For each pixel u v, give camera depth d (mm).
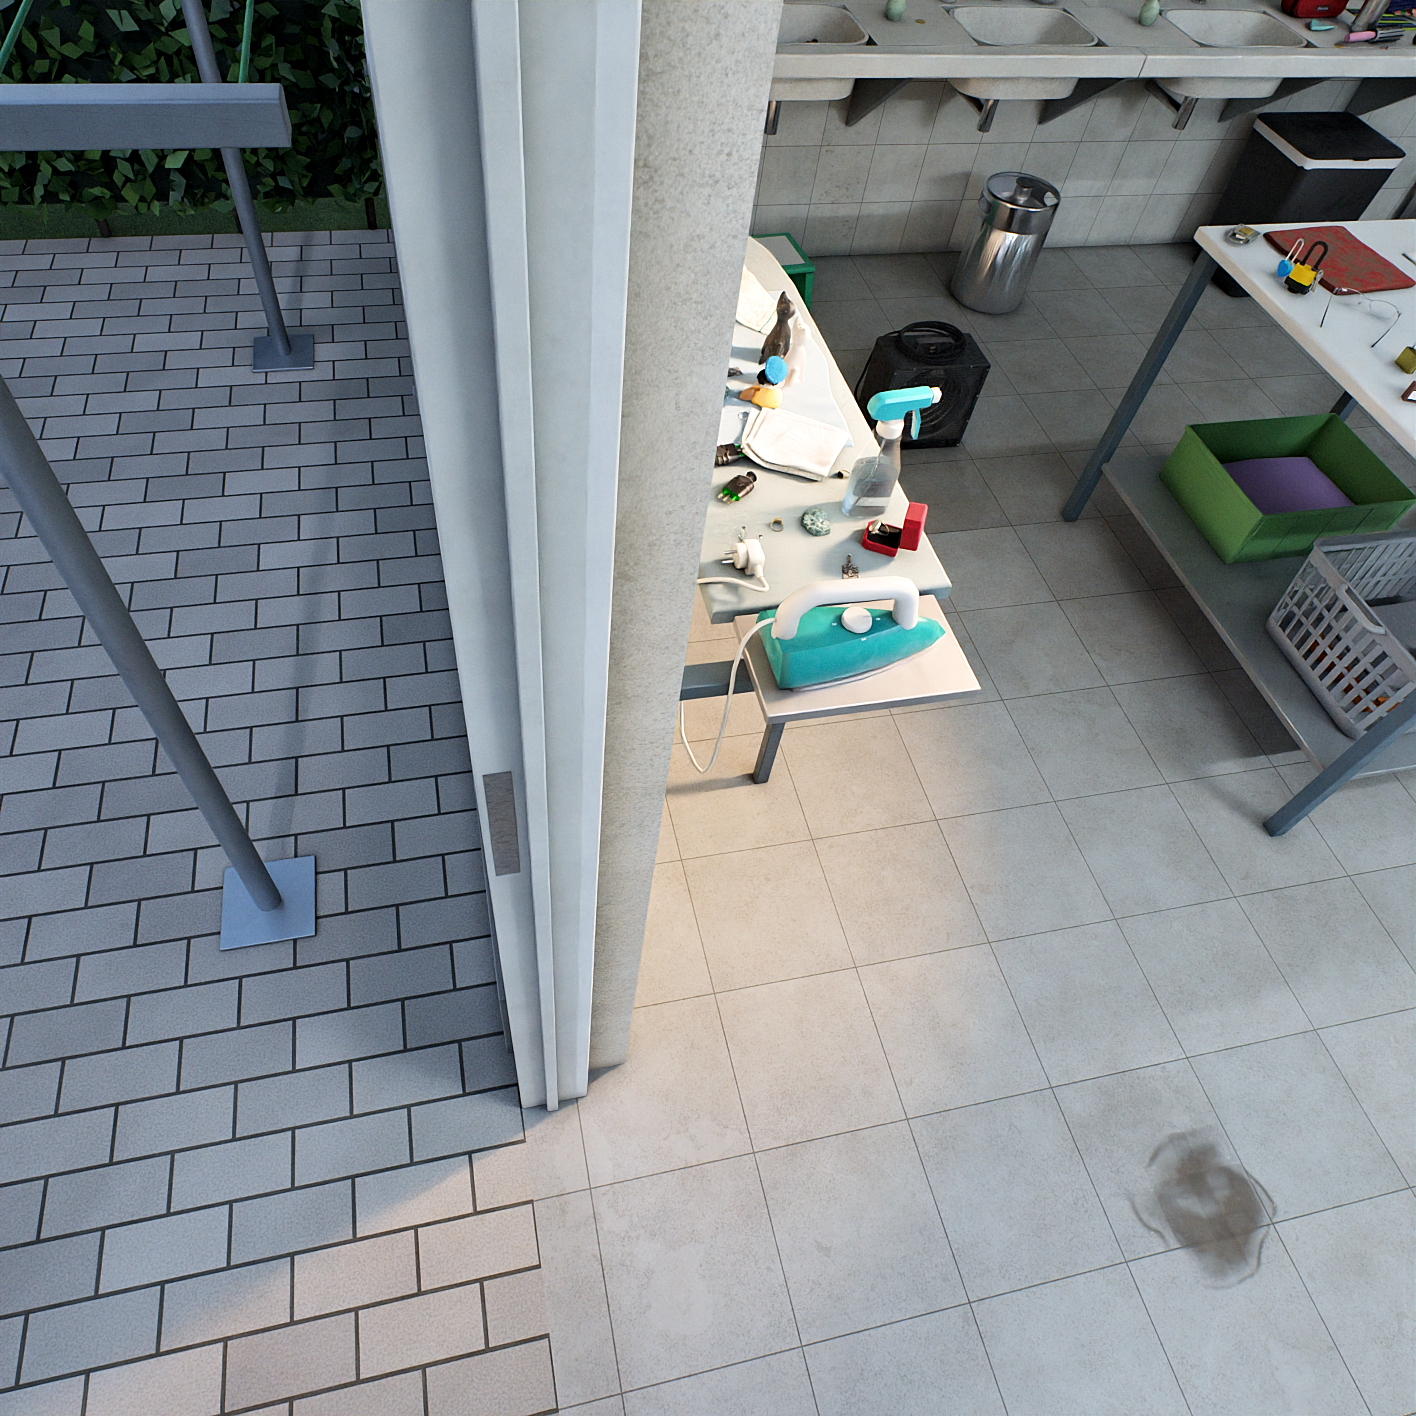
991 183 3399
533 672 758
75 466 2693
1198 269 2272
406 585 2527
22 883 1962
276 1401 1498
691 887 2075
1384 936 2137
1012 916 2094
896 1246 1695
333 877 2024
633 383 636
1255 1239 1747
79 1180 1656
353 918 1974
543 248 505
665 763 1019
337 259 3419
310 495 2698
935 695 1295
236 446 2795
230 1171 1682
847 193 3519
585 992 1376
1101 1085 1891
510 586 698
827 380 1680
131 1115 1723
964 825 2223
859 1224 1711
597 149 472
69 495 2625
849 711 1280
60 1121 1708
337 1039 1829
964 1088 1867
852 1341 1605
